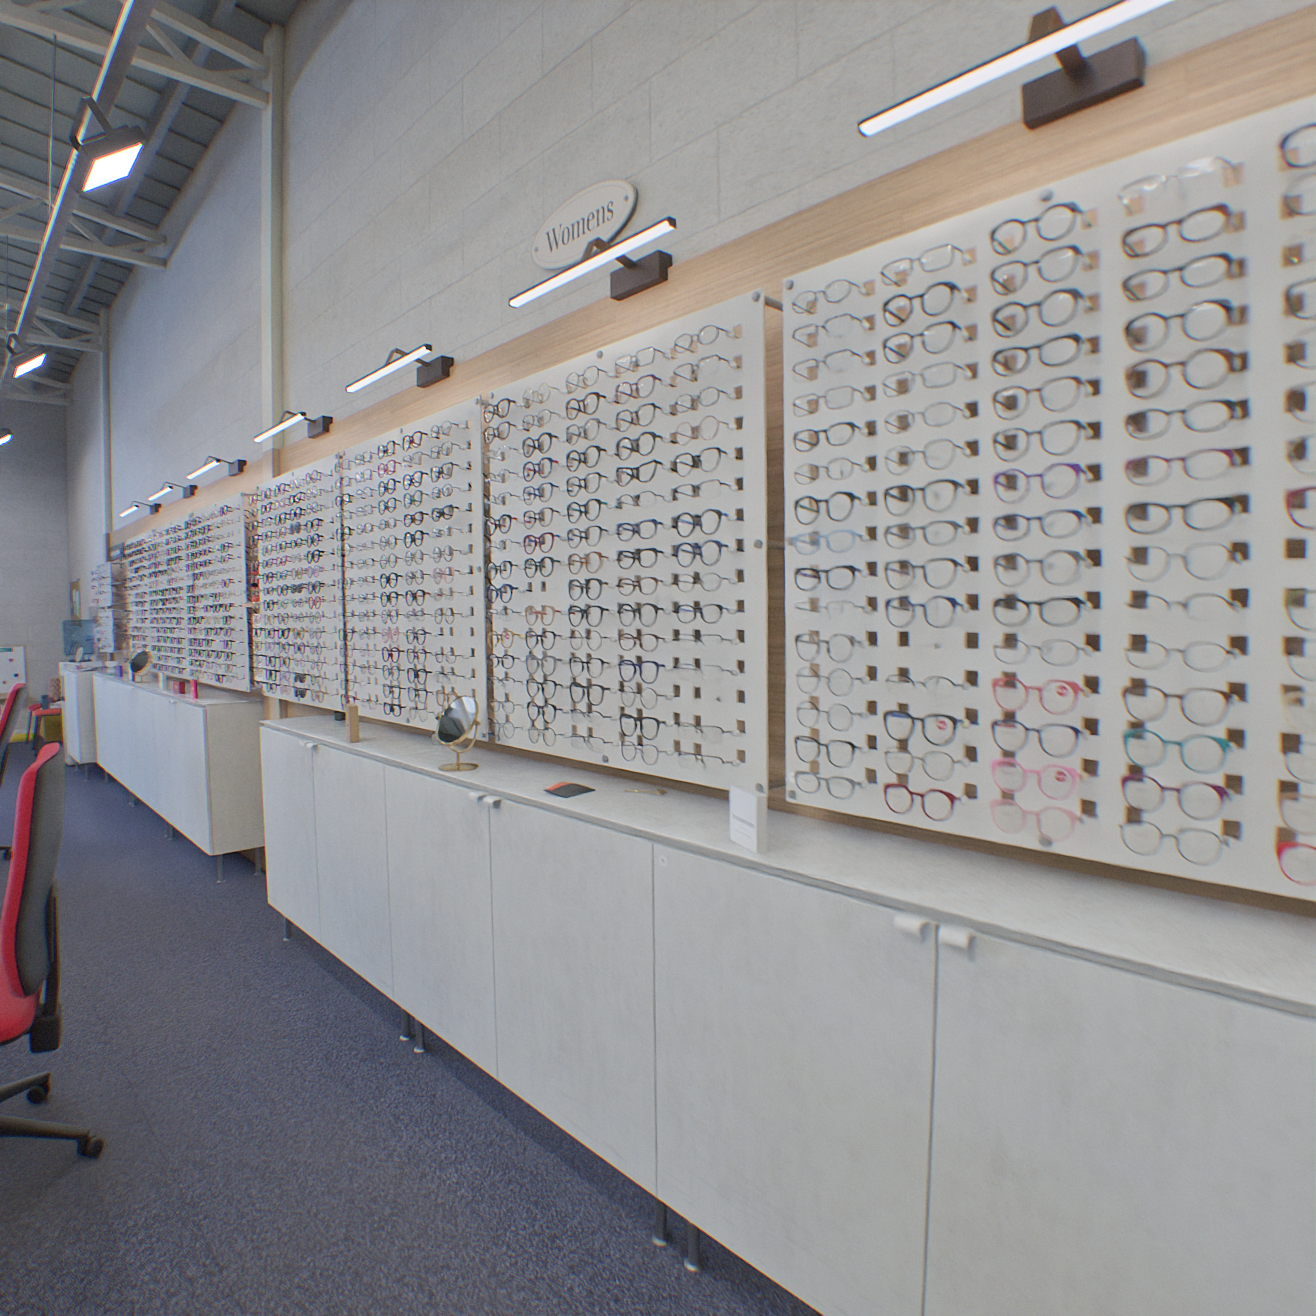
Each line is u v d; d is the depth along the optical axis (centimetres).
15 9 309.1
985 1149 111.2
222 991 291.1
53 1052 245.1
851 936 126.7
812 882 134.3
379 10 303.5
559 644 209.6
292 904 316.6
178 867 439.0
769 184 171.0
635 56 199.3
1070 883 124.2
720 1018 148.3
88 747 672.2
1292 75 102.3
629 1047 167.8
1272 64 103.8
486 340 254.3
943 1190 116.1
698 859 150.7
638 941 164.2
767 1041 140.2
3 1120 189.1
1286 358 105.7
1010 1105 108.4
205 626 458.0
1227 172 109.1
